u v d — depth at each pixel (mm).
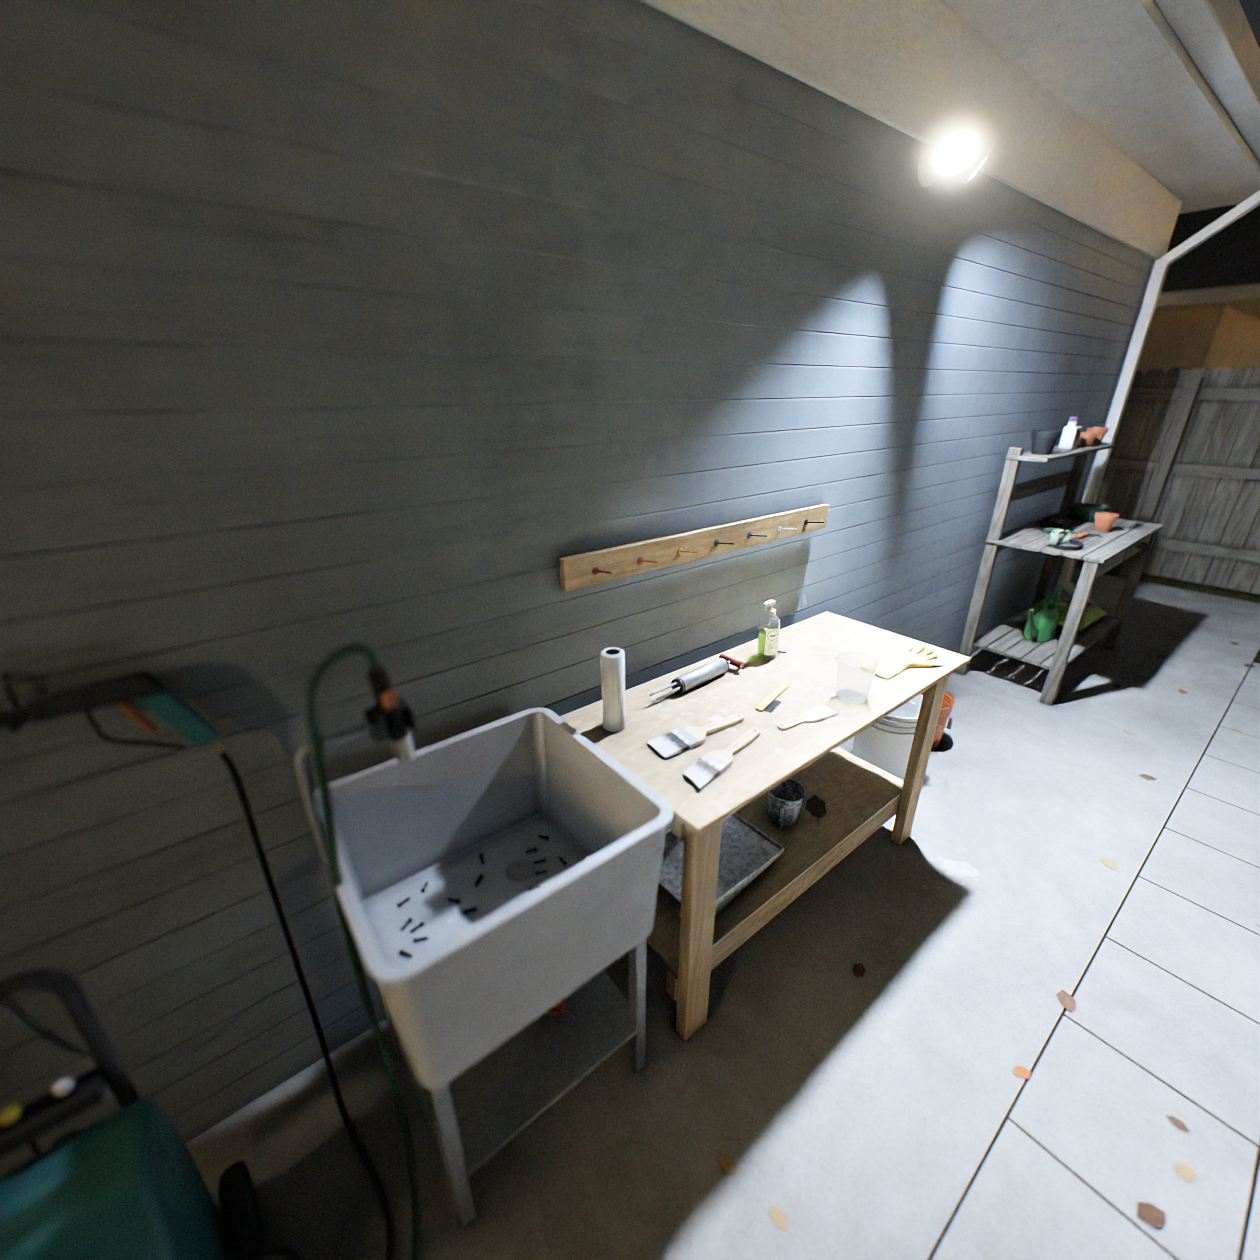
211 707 1110
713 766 1374
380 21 959
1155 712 3119
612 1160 1320
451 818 1446
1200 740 2871
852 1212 1235
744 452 1837
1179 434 4802
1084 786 2545
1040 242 2663
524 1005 1067
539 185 1197
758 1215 1231
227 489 1022
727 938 1613
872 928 1882
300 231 976
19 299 806
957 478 2873
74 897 1064
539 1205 1248
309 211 976
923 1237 1198
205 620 1061
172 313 908
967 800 2463
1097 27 1878
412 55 999
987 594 3662
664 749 1444
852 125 1699
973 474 2977
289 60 904
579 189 1251
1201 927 1880
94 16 773
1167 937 1847
